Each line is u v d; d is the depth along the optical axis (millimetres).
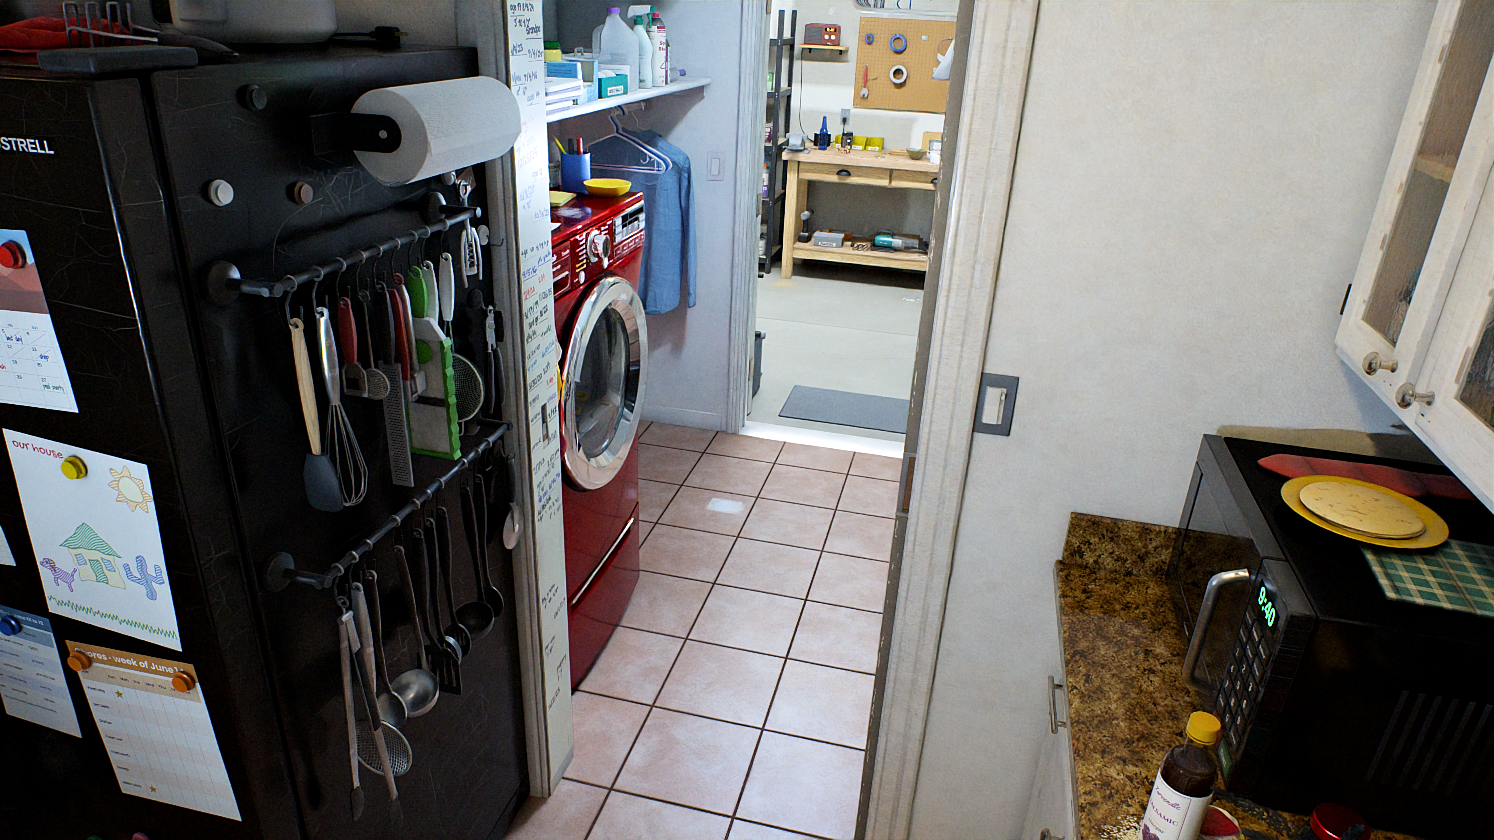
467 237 1588
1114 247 1488
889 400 4751
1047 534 1712
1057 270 1524
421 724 1727
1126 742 1287
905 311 6178
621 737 2516
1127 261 1491
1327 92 1331
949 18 6342
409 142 1260
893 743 1975
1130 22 1359
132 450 1087
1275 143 1374
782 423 4447
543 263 1857
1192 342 1515
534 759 2264
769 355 5295
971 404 1632
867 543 3485
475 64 1592
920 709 1916
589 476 2402
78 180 953
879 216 6987
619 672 2759
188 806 1344
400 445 1391
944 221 1589
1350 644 1065
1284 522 1262
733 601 3112
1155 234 1465
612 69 2971
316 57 1221
